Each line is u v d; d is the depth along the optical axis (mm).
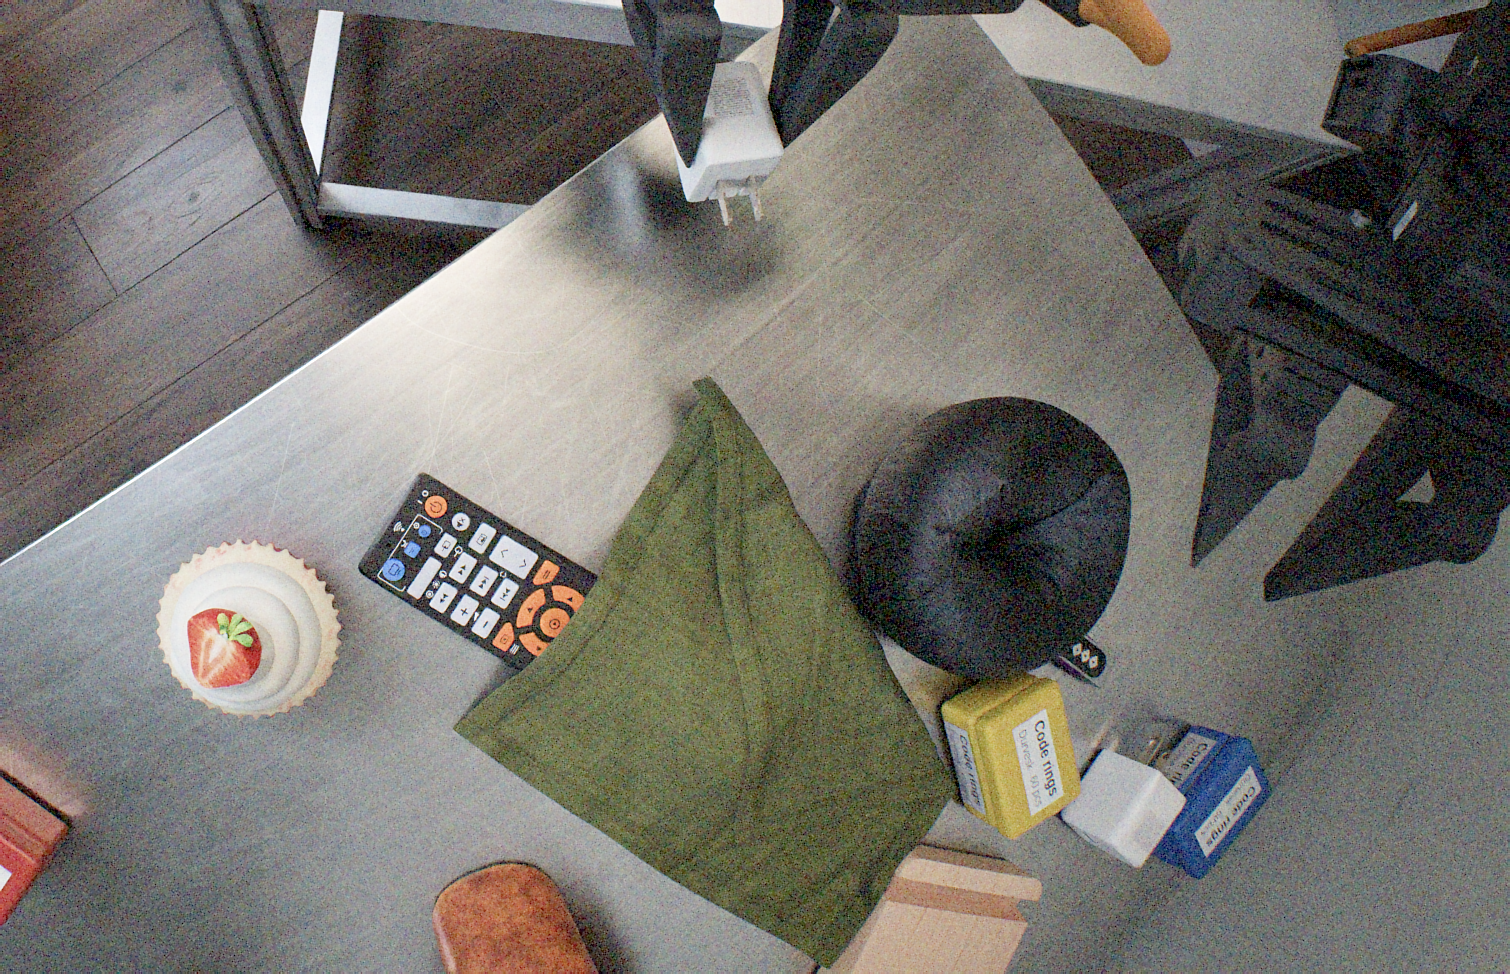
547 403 349
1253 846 259
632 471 341
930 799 287
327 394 352
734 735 288
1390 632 285
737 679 295
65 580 332
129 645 324
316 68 1171
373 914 289
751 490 320
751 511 319
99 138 1297
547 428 347
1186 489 323
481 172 1270
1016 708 268
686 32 256
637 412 347
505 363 354
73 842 298
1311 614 296
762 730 287
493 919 269
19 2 1367
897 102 383
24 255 1248
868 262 362
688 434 343
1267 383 157
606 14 512
